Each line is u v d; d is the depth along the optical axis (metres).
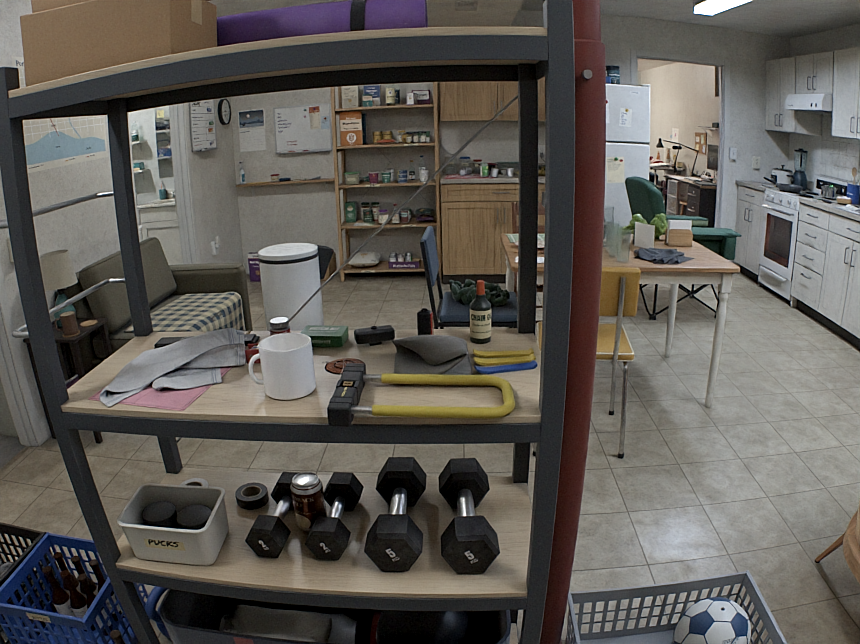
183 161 4.291
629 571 1.750
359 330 1.160
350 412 0.854
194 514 1.093
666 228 2.985
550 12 0.684
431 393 0.959
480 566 1.040
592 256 1.050
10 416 2.511
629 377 3.188
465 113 4.830
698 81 7.199
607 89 4.328
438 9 3.532
